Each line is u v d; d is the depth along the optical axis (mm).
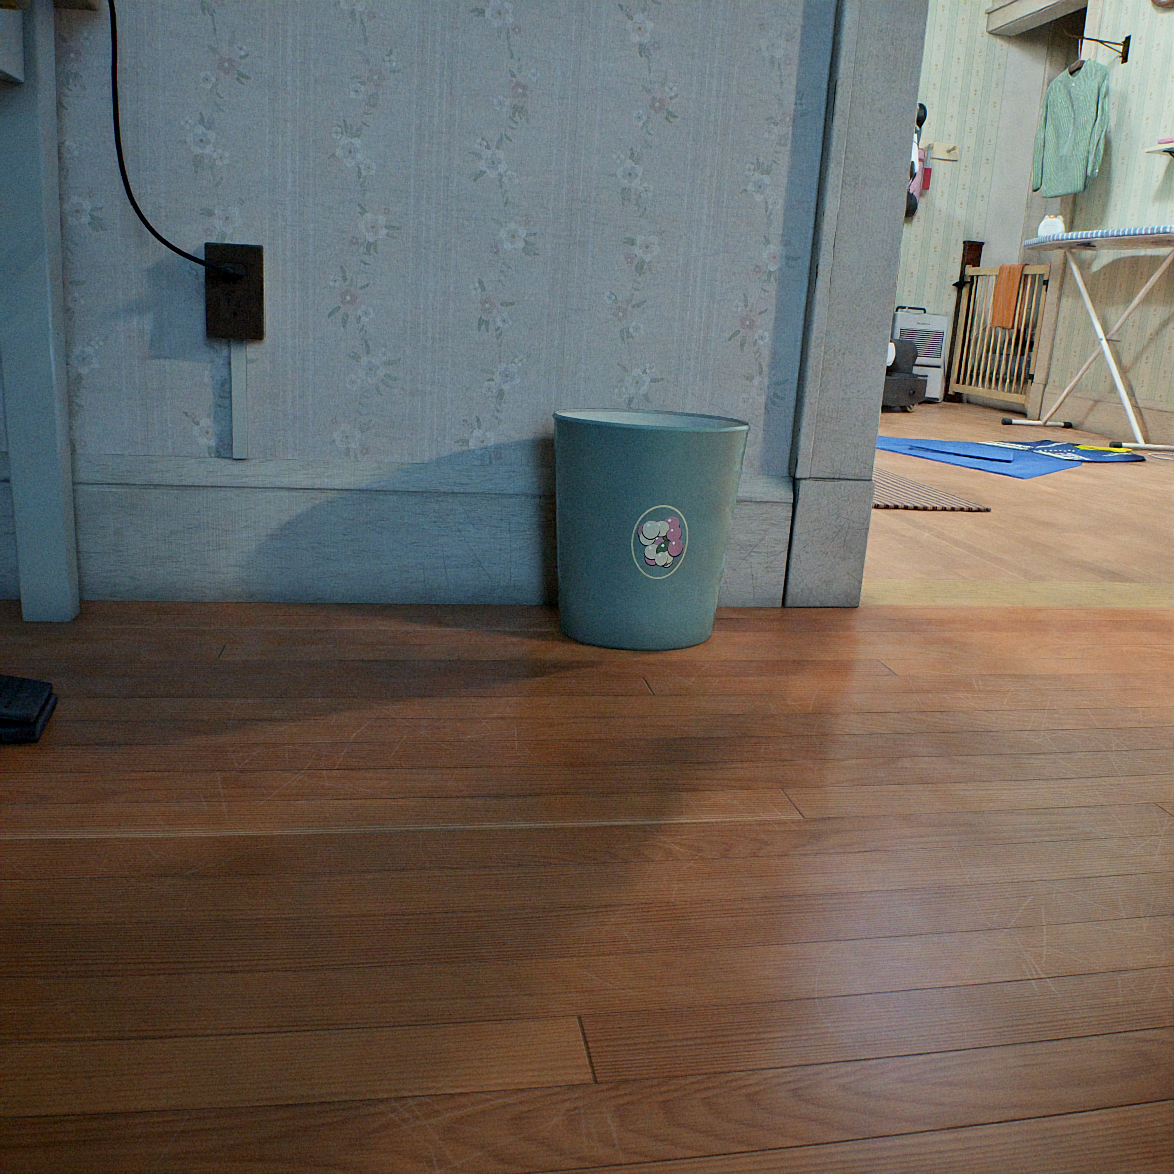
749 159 1345
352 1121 514
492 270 1326
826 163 1342
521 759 947
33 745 904
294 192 1258
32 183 1096
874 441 1464
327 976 626
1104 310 4720
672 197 1341
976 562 1880
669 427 1182
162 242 1149
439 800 859
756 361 1420
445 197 1291
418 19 1230
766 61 1315
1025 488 2848
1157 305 4375
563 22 1260
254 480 1324
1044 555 1981
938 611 1535
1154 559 2015
